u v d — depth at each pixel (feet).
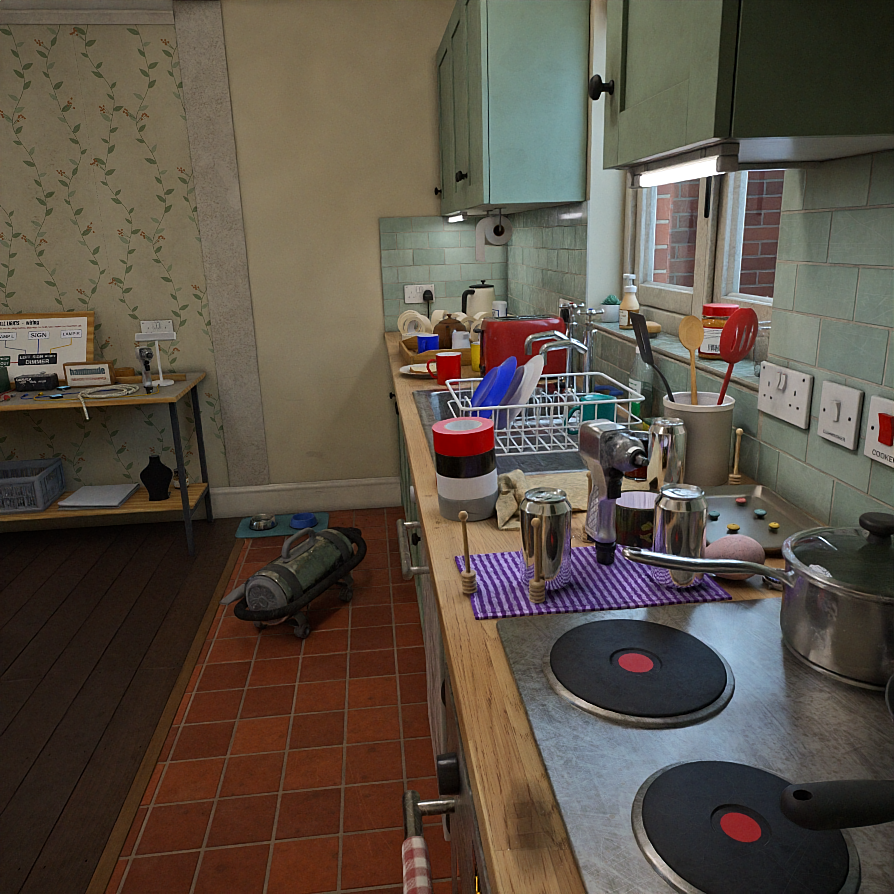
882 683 2.381
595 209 7.437
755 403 4.377
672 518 3.011
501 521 3.837
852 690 2.406
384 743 6.780
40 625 9.110
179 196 11.101
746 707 2.336
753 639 2.716
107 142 10.812
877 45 2.512
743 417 4.529
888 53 2.523
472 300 11.300
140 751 6.790
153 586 10.042
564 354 7.660
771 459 4.236
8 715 7.384
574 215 7.901
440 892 5.235
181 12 10.456
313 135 11.067
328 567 8.977
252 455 12.248
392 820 5.887
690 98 2.696
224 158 11.009
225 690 7.671
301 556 8.792
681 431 4.174
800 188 3.812
